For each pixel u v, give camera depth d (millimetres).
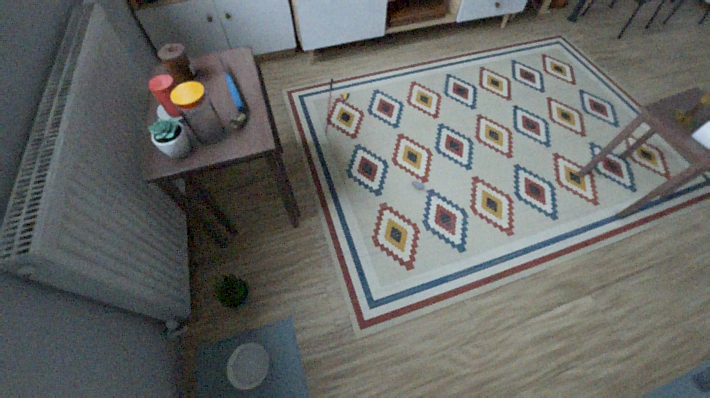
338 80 1811
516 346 1071
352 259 1236
